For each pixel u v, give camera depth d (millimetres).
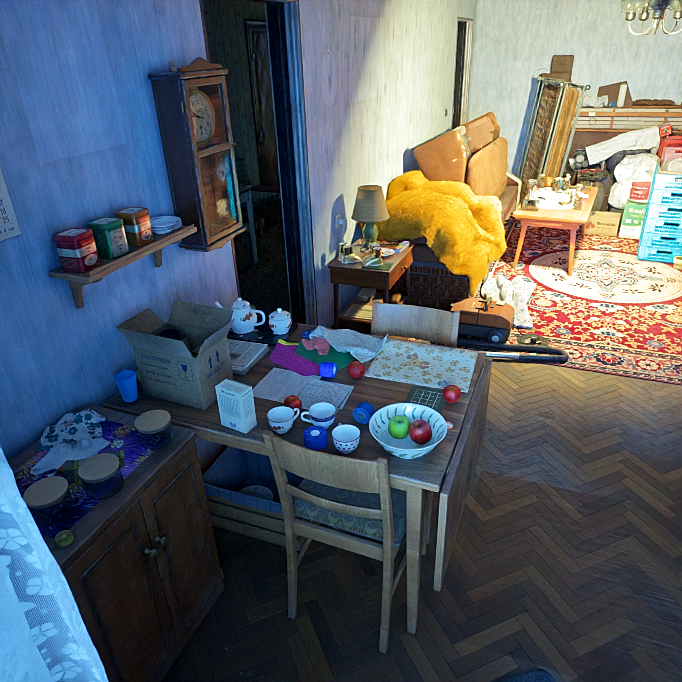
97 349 1924
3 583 605
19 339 1635
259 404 1903
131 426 1762
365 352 2163
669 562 2169
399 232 3971
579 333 3852
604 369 3426
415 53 4797
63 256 1657
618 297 4359
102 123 1796
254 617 2019
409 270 3942
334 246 3766
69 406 1847
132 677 1629
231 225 2341
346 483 1575
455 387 1855
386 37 4082
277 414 1788
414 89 4930
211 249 2271
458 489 1750
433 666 1839
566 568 2160
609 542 2264
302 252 3466
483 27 6801
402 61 4505
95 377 1935
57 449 1634
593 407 3090
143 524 1568
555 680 1785
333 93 3383
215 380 1912
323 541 1833
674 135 6072
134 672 1634
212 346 1863
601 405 3104
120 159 1890
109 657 1518
